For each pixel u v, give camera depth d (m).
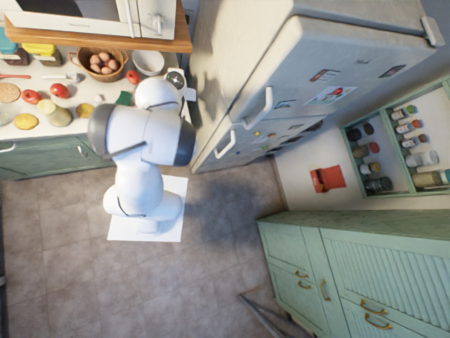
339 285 1.071
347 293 1.029
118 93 0.952
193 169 1.691
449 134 0.879
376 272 0.866
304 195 1.828
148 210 0.495
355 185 1.339
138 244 1.595
